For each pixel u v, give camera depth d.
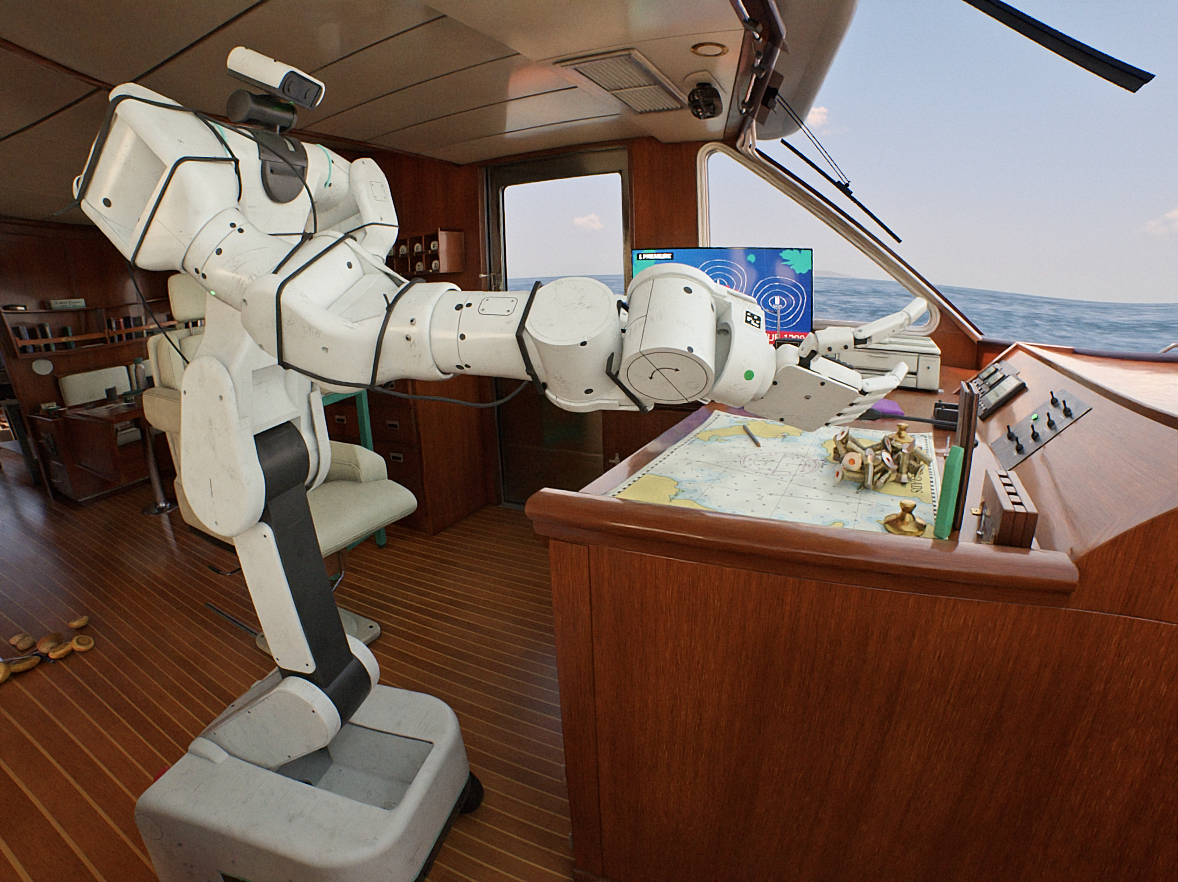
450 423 3.014
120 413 2.646
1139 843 0.581
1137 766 0.559
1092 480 0.660
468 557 2.742
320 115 1.844
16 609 2.070
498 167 2.879
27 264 3.270
